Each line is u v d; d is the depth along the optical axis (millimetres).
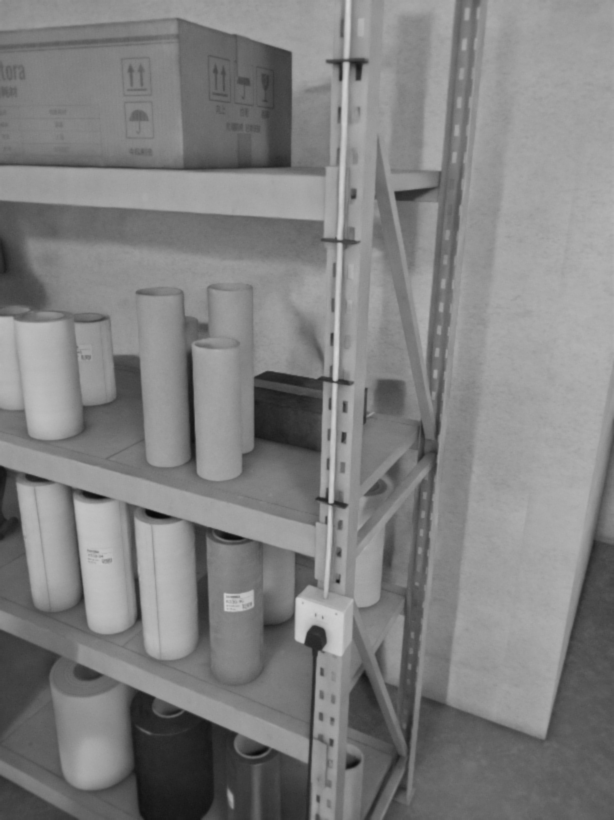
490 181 1713
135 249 2285
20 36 1193
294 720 1333
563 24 1542
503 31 1600
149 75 1110
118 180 1101
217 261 2151
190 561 1437
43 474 1411
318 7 1776
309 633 1120
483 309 1817
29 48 1192
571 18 1532
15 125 1256
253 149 1324
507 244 1739
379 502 1581
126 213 2257
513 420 1870
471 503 2003
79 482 1367
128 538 1525
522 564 1987
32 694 2087
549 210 1671
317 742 1274
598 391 1746
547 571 1958
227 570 1321
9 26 2245
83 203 1148
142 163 1167
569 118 1592
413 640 1787
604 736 2150
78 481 1368
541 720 2116
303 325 2080
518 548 1978
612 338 1693
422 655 1763
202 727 1621
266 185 985
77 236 2383
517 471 1909
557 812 1898
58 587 1613
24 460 1425
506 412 1873
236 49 1217
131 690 1781
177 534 1388
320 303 2031
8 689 2105
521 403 1846
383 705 1597
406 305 1228
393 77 1744
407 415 2012
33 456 1408
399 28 1702
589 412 1772
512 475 1919
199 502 1234
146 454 1354
